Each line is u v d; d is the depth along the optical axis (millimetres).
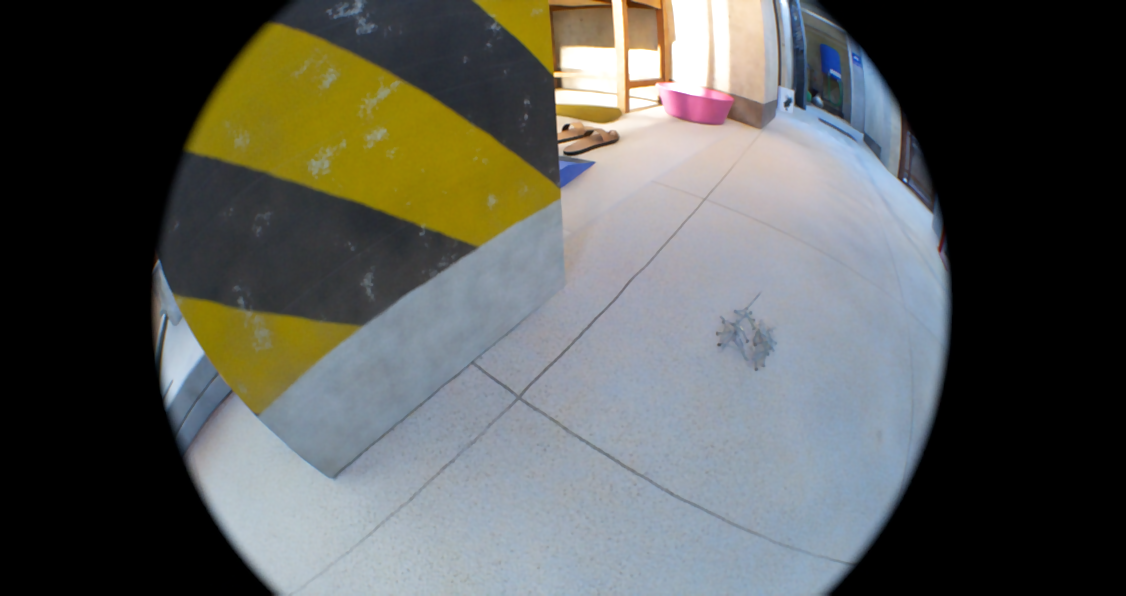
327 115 182
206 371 335
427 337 368
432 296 351
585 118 1302
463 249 357
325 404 284
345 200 231
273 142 155
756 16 925
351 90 186
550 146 385
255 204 165
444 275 352
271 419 230
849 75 3402
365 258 270
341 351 283
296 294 225
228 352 176
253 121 129
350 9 134
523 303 481
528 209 407
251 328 194
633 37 1519
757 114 1350
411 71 216
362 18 150
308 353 252
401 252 298
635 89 1764
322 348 264
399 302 320
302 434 267
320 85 162
